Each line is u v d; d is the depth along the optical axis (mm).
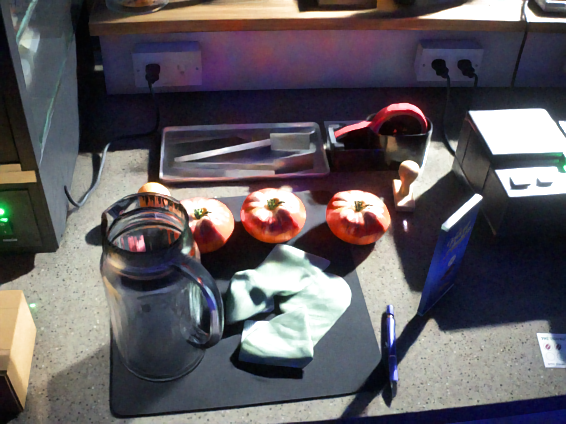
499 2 1225
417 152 1101
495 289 943
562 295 940
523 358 859
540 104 1294
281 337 856
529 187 942
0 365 718
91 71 1250
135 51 1160
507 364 851
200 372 822
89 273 930
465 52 1220
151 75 1145
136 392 796
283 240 965
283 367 833
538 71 1313
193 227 934
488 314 910
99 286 915
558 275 968
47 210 883
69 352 834
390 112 1068
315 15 1141
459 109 1264
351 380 824
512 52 1276
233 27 1131
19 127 787
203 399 795
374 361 846
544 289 947
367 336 873
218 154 1116
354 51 1241
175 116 1204
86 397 789
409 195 1054
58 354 831
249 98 1255
